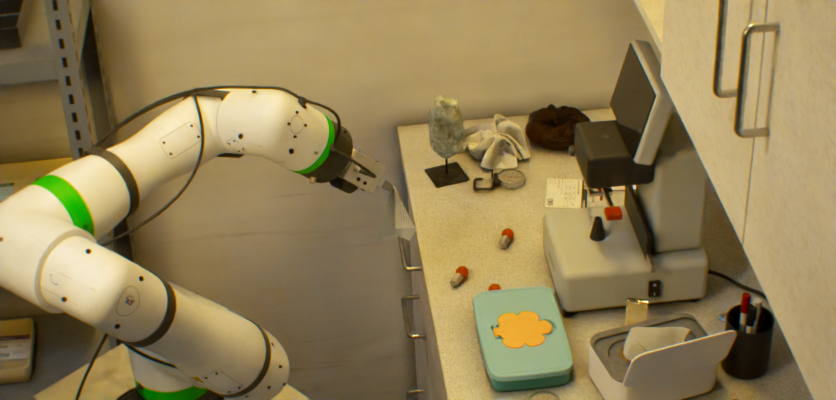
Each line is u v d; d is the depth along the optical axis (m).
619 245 2.586
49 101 2.986
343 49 3.001
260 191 3.173
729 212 1.753
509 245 2.756
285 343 3.419
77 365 3.127
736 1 1.638
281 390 2.344
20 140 3.029
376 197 3.217
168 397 2.439
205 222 3.202
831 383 1.432
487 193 2.896
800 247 1.498
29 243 1.992
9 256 2.001
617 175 2.466
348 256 3.298
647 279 2.549
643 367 2.275
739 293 2.617
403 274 3.344
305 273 3.311
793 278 1.529
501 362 2.426
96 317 1.953
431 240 2.776
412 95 3.082
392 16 2.971
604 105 3.150
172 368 2.358
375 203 3.225
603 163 2.449
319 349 3.440
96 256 1.967
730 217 1.751
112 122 3.013
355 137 3.124
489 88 3.094
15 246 1.999
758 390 2.406
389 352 3.470
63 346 3.180
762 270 1.639
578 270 2.533
